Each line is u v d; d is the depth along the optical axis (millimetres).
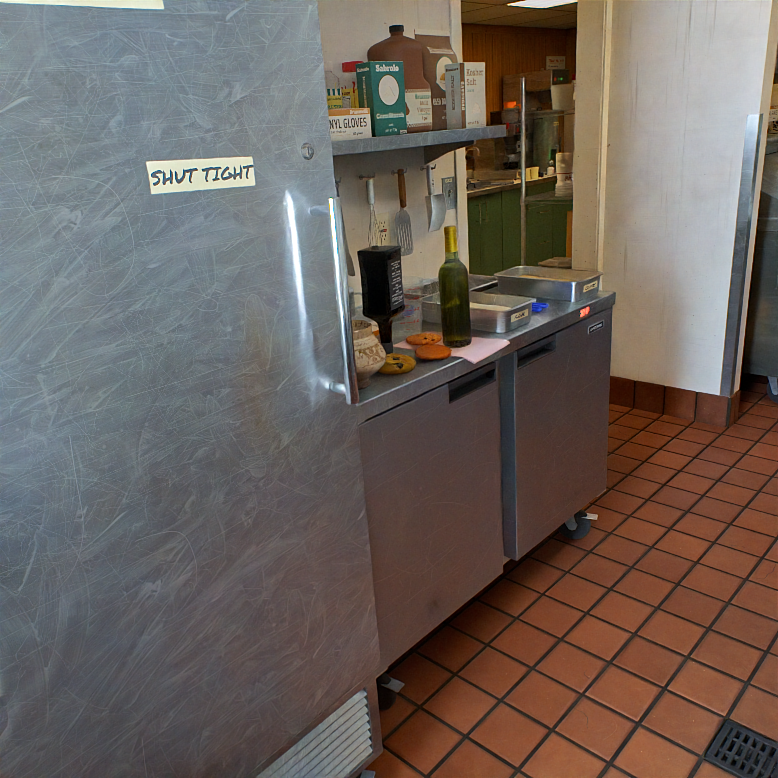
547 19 6598
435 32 2321
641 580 2340
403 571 1748
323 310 1206
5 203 824
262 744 1293
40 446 904
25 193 838
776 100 5337
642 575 2364
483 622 2200
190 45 950
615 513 2736
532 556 2509
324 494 1290
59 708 991
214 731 1204
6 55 799
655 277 3408
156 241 965
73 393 921
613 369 3704
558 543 2573
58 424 915
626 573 2382
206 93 979
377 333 2005
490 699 1909
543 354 2050
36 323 872
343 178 2251
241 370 1105
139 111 917
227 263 1052
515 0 5376
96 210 900
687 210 3218
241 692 1232
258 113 1044
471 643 2116
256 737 1279
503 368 1970
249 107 1031
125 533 1013
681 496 2820
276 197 1093
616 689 1912
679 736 1760
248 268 1080
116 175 910
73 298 899
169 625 1097
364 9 2189
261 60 1032
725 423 3381
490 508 1988
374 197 2296
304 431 1225
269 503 1198
